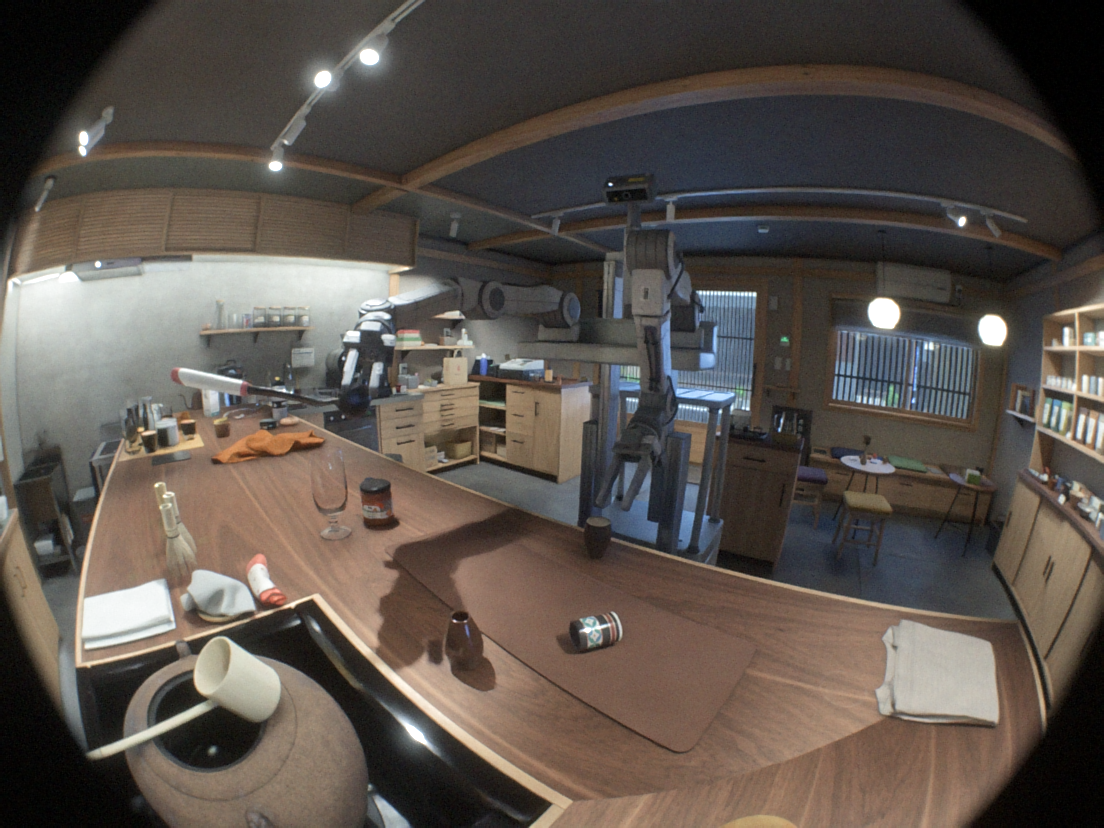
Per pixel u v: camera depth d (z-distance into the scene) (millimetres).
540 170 2196
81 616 232
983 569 1685
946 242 1979
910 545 2271
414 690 357
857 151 1331
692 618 501
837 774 212
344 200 2469
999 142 638
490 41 979
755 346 3996
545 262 5186
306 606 456
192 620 359
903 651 340
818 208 2171
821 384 3570
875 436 3273
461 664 392
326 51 865
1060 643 477
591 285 5011
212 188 1701
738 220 2608
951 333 2620
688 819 209
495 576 601
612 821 216
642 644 449
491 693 367
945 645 314
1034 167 565
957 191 1239
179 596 394
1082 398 843
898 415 3083
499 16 846
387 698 332
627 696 363
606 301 1269
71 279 1156
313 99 1142
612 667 410
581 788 252
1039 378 1567
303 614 439
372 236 2829
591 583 591
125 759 111
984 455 2508
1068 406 1004
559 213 2979
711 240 3522
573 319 1178
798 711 309
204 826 83
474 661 397
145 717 138
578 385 3842
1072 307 957
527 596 552
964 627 341
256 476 927
